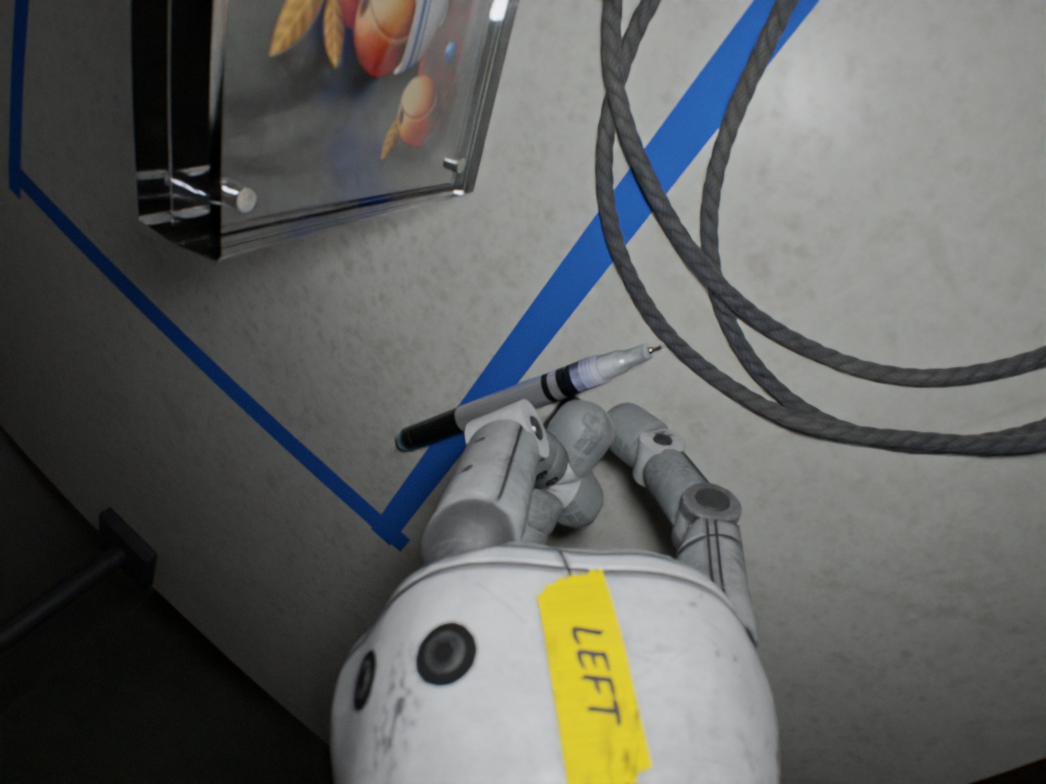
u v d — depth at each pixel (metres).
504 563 0.076
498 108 0.171
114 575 1.421
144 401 0.333
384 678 0.071
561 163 0.171
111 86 0.233
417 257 0.207
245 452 0.308
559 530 0.237
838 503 0.182
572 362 0.200
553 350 0.201
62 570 1.153
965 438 0.148
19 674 1.285
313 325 0.243
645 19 0.140
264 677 0.448
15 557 0.959
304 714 0.448
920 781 0.219
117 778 1.402
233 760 1.605
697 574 0.080
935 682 0.195
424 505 0.265
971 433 0.155
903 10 0.121
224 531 0.360
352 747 0.072
